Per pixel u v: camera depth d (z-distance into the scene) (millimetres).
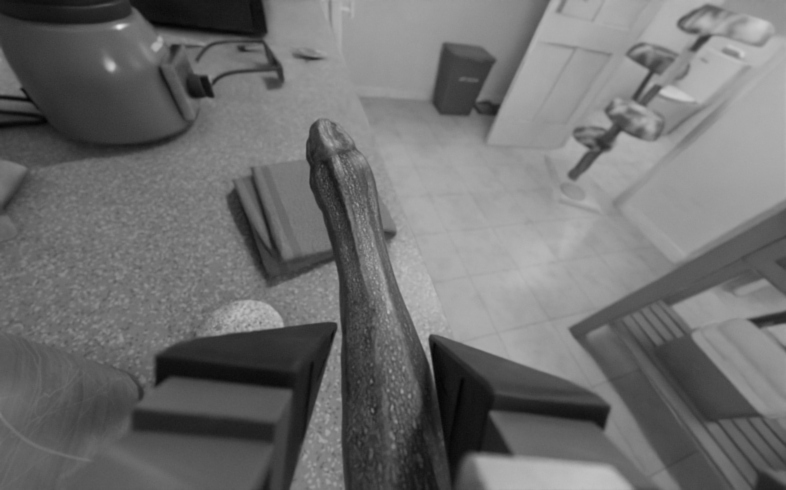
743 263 1055
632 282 1668
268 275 279
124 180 329
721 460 911
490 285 1466
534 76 1998
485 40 2475
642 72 3223
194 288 263
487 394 55
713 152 1619
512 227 1790
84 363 162
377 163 439
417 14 2182
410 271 320
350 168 122
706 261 862
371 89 2539
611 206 2151
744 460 924
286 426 50
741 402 899
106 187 318
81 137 335
